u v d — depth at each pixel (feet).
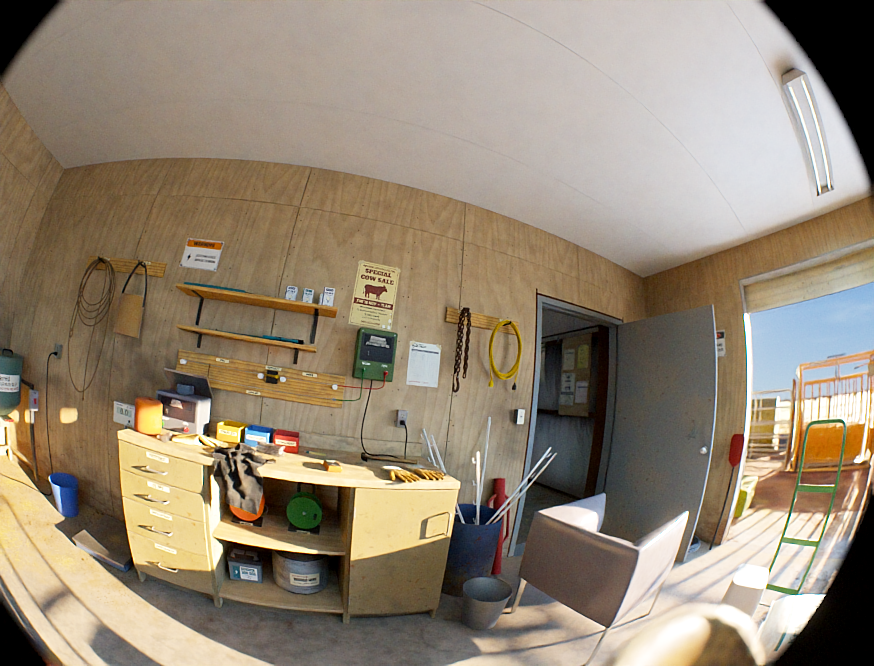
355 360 6.167
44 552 1.468
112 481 4.379
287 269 6.314
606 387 9.420
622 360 8.588
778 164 2.228
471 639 3.593
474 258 7.620
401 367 6.758
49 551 1.614
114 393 4.755
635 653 0.372
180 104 3.964
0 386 2.141
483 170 6.373
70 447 4.013
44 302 4.058
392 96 4.509
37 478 3.044
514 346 7.630
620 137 4.246
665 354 7.005
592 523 4.653
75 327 4.478
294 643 3.006
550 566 3.916
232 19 2.386
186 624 2.447
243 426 5.198
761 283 5.132
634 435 7.574
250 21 2.537
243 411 5.703
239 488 3.672
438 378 6.961
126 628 1.554
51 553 1.622
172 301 5.471
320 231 6.614
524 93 3.990
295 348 5.777
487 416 7.189
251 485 3.793
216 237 5.908
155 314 5.312
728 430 5.561
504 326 7.531
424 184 7.227
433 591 4.300
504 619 4.134
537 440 15.222
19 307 3.569
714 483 5.517
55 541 1.983
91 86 2.231
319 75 3.969
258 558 4.263
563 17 2.268
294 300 5.598
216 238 5.906
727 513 4.627
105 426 4.548
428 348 6.977
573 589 3.315
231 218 6.048
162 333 5.330
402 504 4.394
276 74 3.819
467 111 4.696
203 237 5.813
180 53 2.692
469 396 7.119
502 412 7.316
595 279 8.900
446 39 3.170
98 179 4.828
